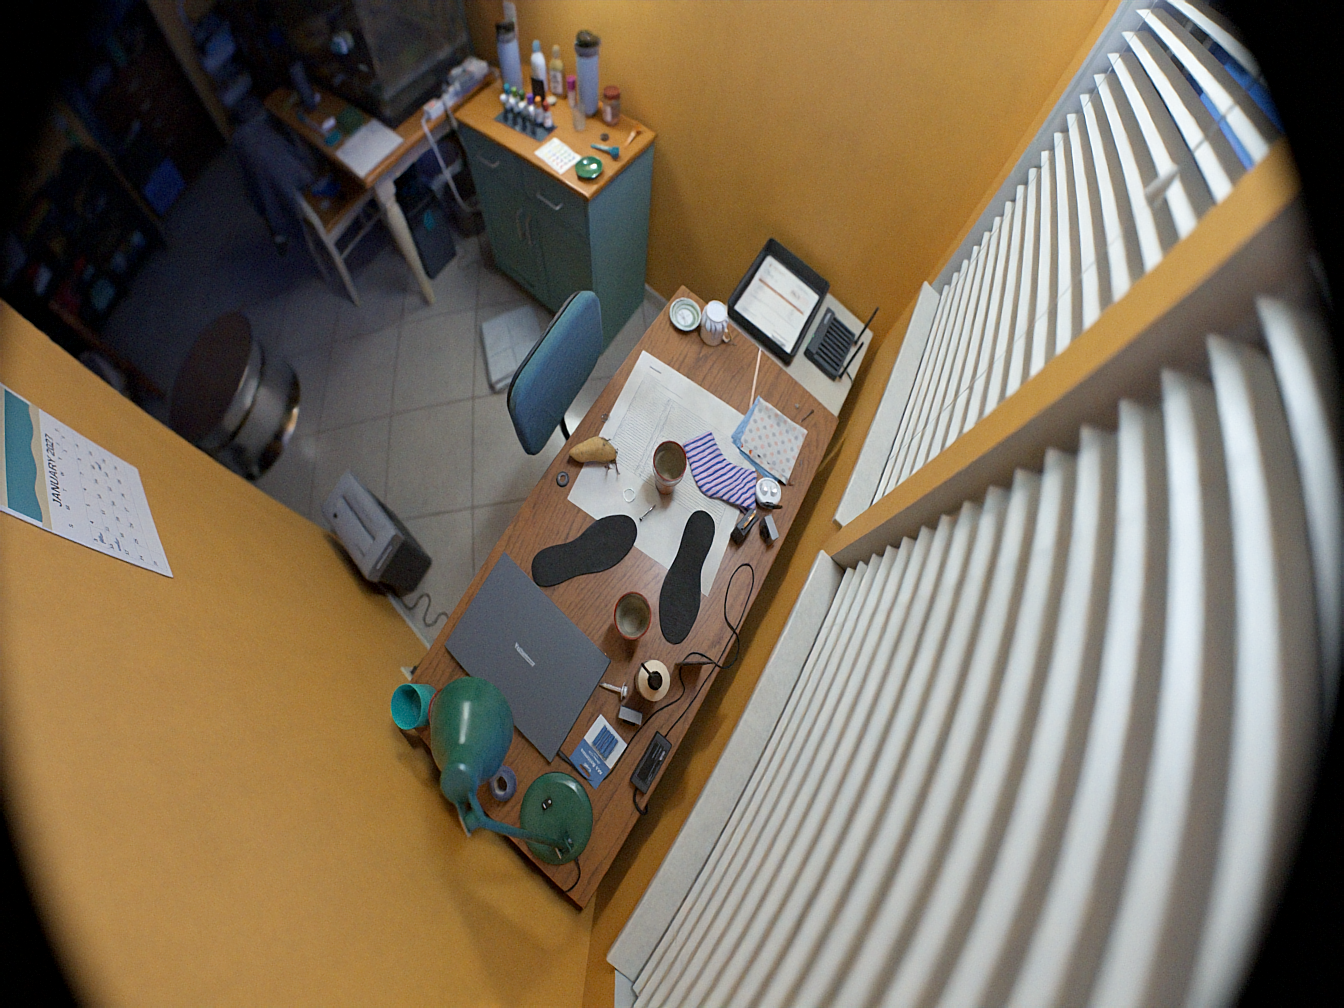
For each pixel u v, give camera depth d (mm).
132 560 384
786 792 509
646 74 1223
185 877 226
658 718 931
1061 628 226
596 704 926
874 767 388
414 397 1869
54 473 277
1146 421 214
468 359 1944
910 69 755
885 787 347
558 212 1406
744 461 1110
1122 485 211
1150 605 169
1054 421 311
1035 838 178
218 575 606
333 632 932
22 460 220
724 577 1027
